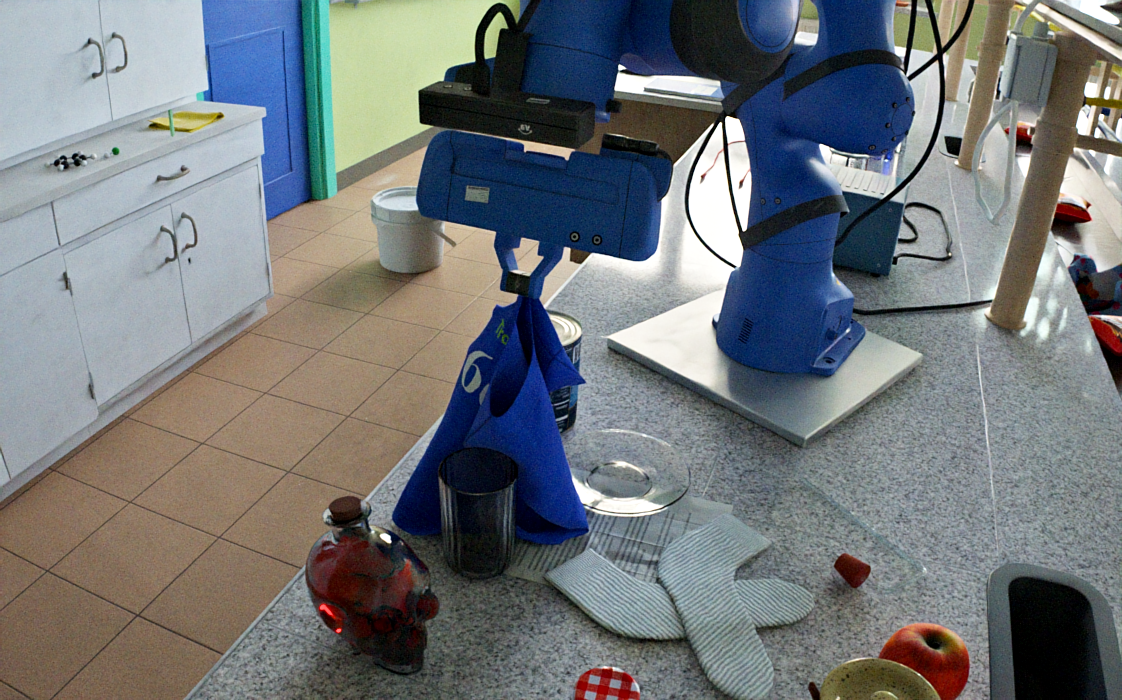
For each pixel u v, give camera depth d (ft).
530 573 2.479
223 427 8.002
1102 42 2.858
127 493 7.041
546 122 1.883
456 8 16.316
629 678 1.930
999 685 2.115
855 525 2.723
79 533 6.542
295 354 9.280
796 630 2.316
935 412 3.351
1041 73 3.480
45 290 6.653
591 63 2.074
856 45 2.849
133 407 8.195
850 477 2.952
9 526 6.518
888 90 2.796
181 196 8.083
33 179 6.648
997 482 2.945
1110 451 3.137
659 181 2.130
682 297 4.170
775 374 3.469
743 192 5.653
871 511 2.788
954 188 6.123
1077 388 3.573
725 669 2.172
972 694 2.104
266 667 2.108
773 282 3.363
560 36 2.046
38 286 6.573
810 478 2.940
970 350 3.841
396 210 10.771
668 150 10.243
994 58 6.176
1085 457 3.097
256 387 8.654
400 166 15.280
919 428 3.243
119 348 7.712
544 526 2.616
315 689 2.062
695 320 3.858
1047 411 3.390
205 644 5.683
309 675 2.099
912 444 3.145
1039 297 4.439
